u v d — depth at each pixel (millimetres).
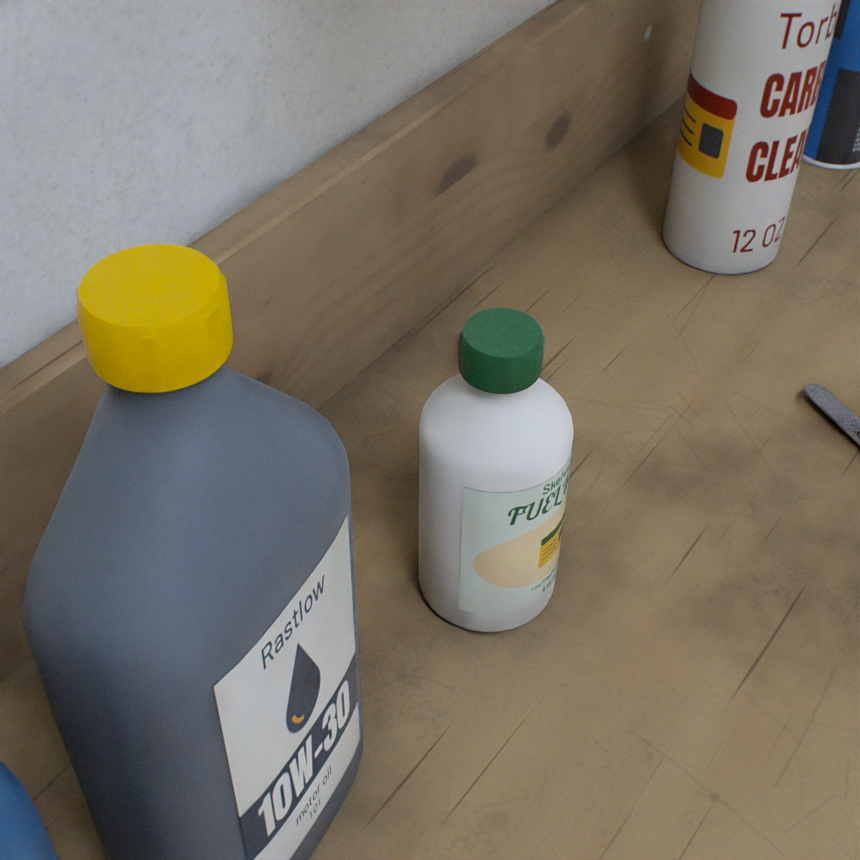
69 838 428
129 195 462
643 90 761
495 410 427
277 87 509
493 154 630
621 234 703
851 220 716
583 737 459
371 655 486
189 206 494
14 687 473
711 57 601
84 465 292
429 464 444
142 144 457
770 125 609
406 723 463
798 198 733
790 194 654
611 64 705
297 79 517
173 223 490
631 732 461
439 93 576
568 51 653
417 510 544
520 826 433
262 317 518
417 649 488
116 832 355
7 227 419
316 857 423
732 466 566
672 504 548
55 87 411
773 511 545
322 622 354
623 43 707
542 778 447
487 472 429
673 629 497
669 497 551
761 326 642
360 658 485
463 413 432
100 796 343
